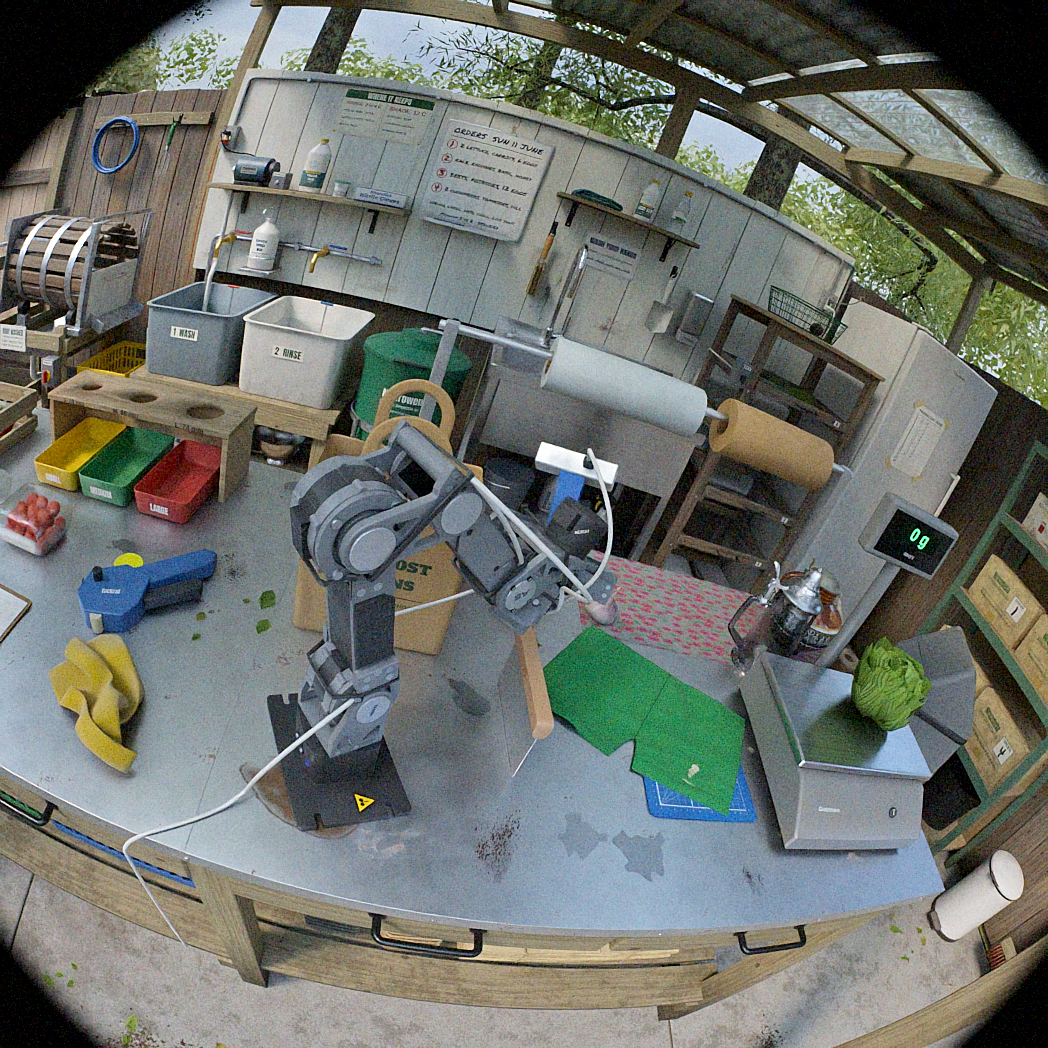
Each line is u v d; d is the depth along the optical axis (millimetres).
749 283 2344
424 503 413
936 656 1662
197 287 2148
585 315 2448
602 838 642
